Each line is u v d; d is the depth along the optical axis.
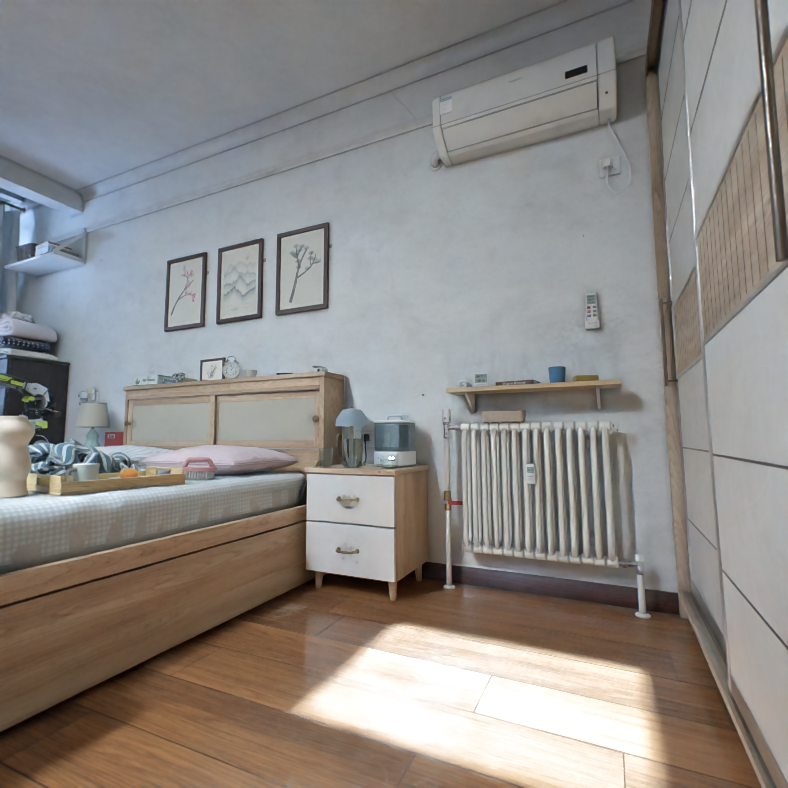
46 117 2.937
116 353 3.486
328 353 2.648
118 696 1.258
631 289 1.992
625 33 2.099
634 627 1.688
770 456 0.723
